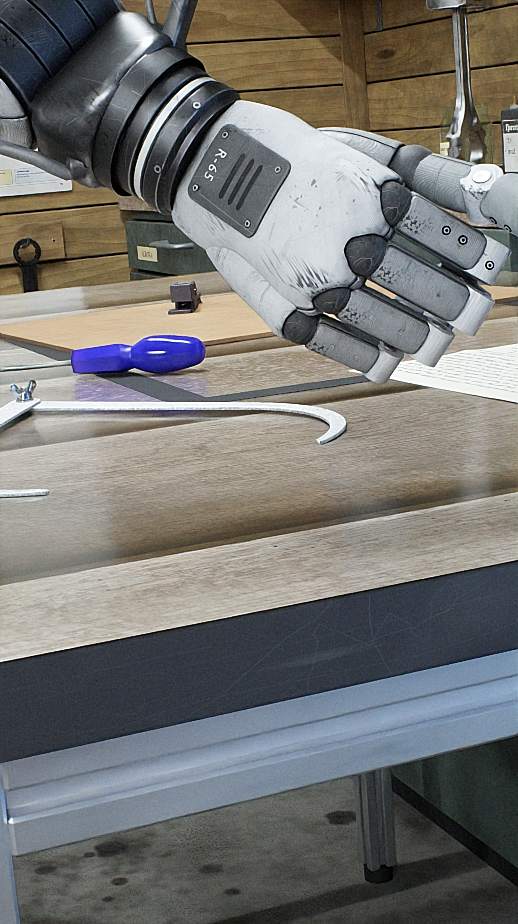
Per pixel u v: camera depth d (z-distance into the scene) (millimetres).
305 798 2308
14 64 640
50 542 632
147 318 1375
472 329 611
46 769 511
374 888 2017
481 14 2658
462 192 595
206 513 660
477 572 549
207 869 2107
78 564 595
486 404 858
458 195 596
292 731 553
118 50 646
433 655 548
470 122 2101
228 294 1567
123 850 2184
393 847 2026
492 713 574
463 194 595
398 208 589
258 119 625
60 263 2924
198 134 631
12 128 659
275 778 544
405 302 651
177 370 1065
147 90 635
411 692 559
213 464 758
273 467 740
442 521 616
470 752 1923
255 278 622
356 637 535
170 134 629
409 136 2964
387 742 558
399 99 2977
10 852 512
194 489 707
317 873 2071
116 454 801
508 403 856
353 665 536
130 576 573
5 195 2855
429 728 564
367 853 2022
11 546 631
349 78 3075
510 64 2630
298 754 546
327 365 1045
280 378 1006
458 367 988
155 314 1402
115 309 1510
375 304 604
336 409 879
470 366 988
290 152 611
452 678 564
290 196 606
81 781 525
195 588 551
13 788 508
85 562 597
